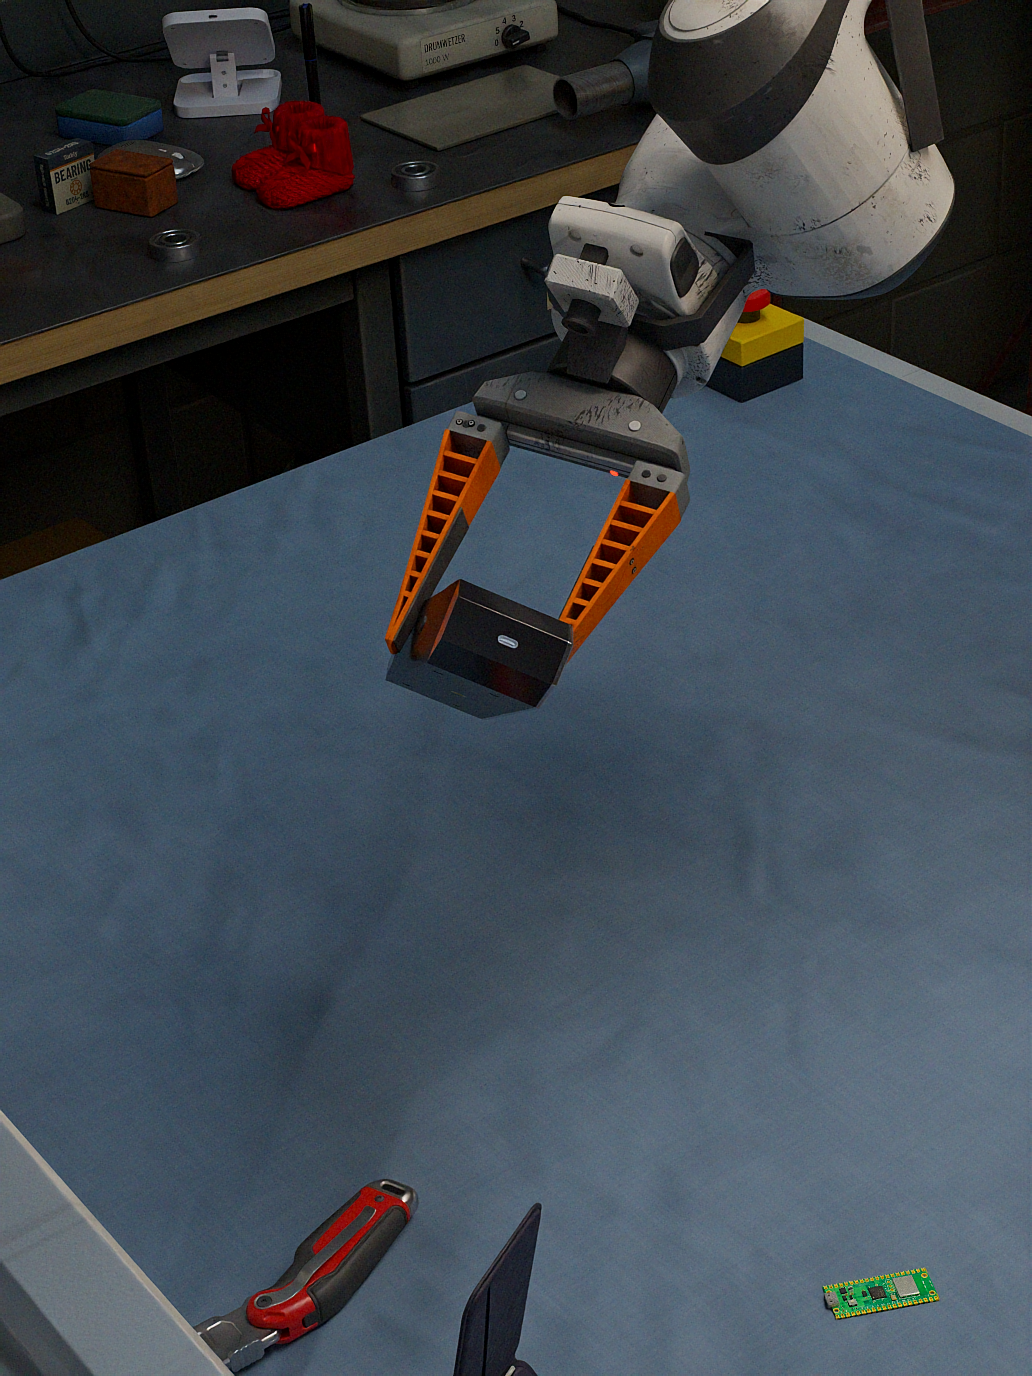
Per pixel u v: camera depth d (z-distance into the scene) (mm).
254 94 2562
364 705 1610
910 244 1186
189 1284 1180
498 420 1217
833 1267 1168
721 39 1112
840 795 1496
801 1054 1297
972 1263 1165
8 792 1546
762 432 1915
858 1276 1162
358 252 2276
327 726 1591
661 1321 1145
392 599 1725
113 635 1703
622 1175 1228
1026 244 3854
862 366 2006
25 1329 304
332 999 1356
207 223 2294
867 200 1164
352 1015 1344
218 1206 1224
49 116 2575
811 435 1906
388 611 1711
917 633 1650
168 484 2939
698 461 1879
